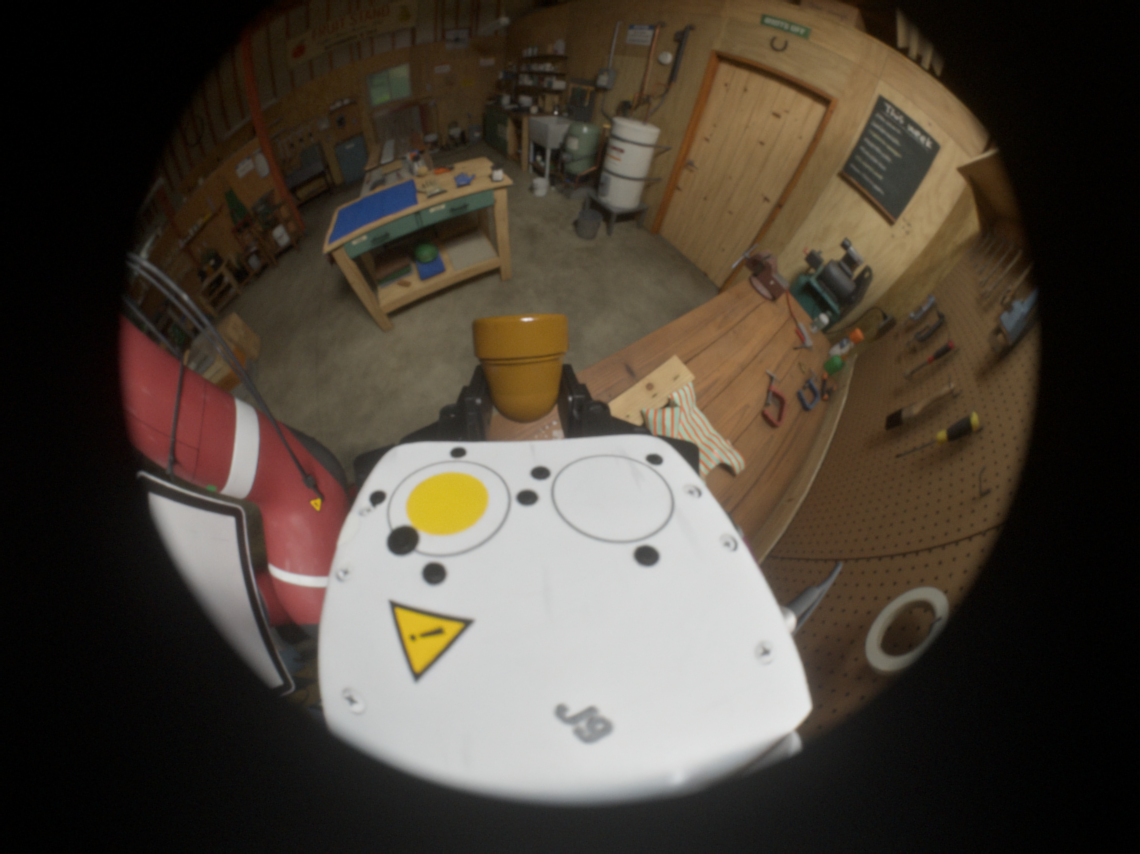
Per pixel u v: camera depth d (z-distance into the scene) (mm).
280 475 120
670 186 2199
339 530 164
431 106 3170
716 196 1917
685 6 770
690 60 1187
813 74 563
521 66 2617
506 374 116
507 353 111
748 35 677
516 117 2744
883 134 425
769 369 792
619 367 720
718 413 678
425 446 67
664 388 659
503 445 73
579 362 1738
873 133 486
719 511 50
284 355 1335
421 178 1344
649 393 646
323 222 2388
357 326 1627
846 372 741
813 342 921
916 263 573
